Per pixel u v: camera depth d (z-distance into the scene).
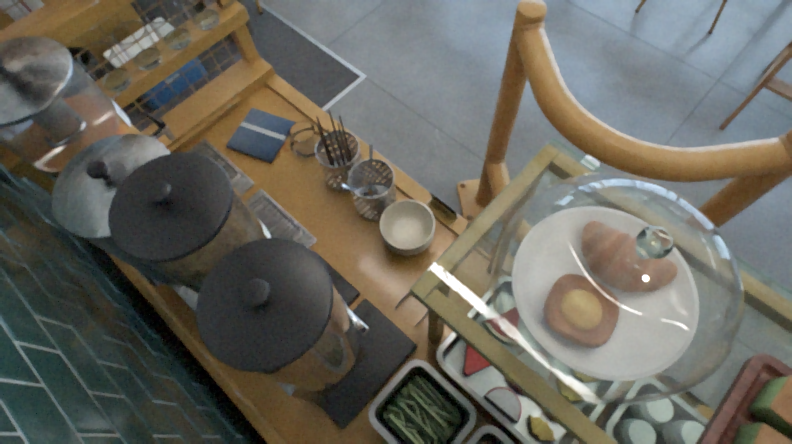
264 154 1.272
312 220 1.193
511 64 1.343
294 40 2.673
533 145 2.290
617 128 2.313
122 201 0.563
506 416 0.972
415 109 2.418
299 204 1.215
